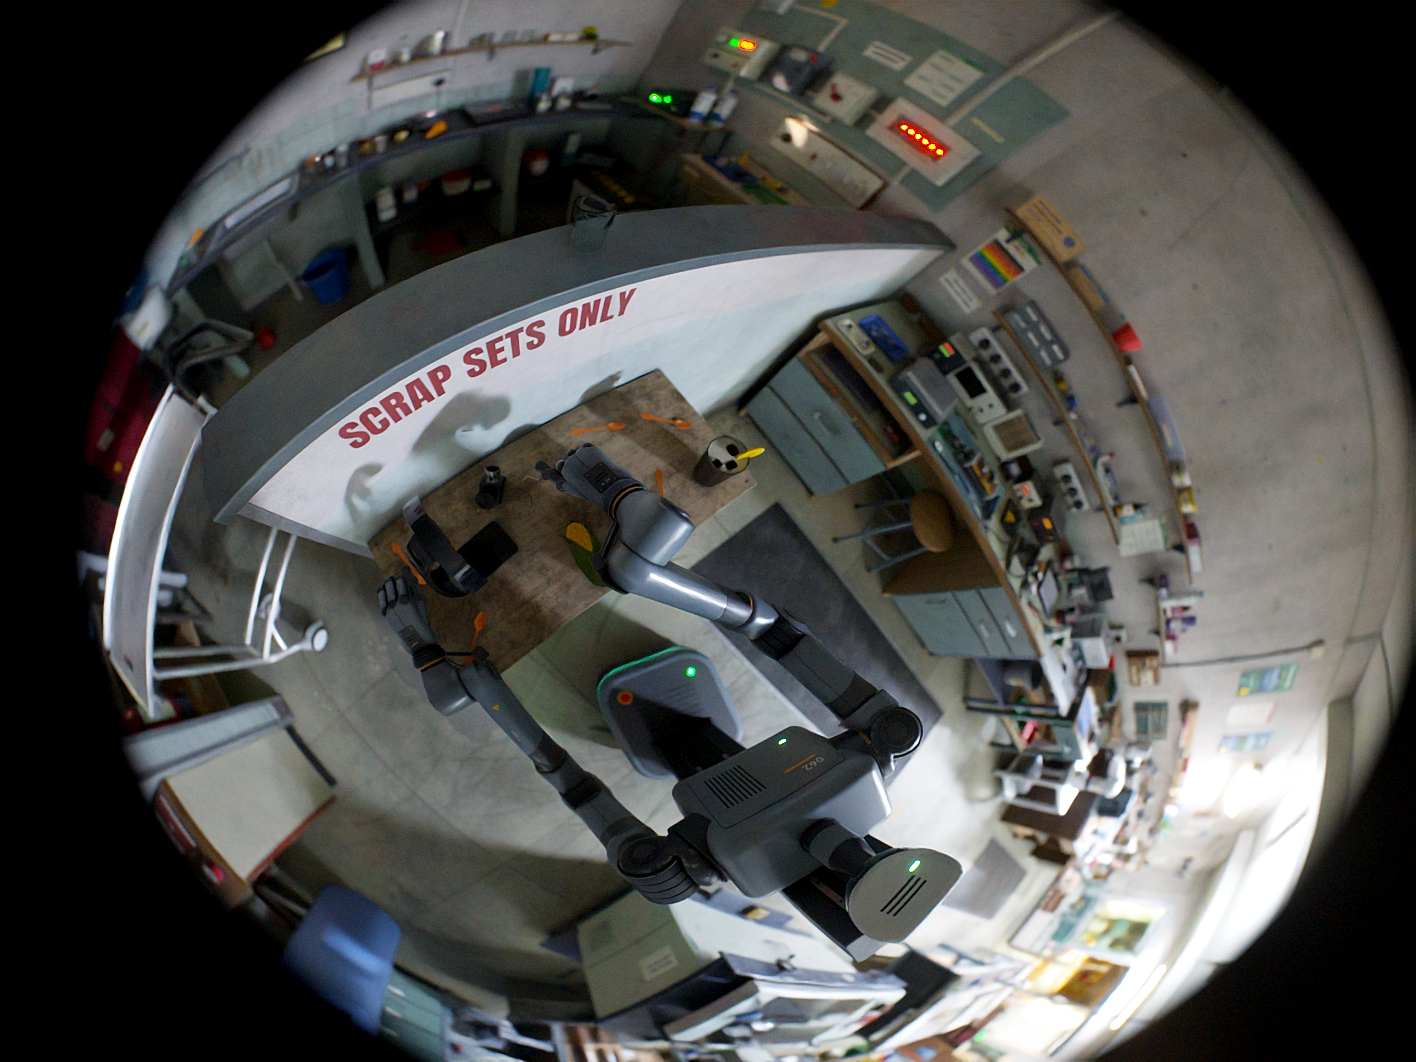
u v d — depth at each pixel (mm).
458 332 306
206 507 494
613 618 1373
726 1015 335
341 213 645
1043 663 1393
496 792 980
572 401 712
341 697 785
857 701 579
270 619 550
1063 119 374
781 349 1367
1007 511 1358
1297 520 448
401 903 495
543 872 922
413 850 690
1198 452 811
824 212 687
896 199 1070
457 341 314
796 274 761
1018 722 1890
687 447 833
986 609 1449
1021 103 412
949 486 1235
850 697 585
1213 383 629
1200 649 1068
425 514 364
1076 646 1464
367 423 308
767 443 1854
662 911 819
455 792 901
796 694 1617
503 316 335
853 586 1884
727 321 825
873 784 458
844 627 1806
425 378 340
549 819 1032
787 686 1608
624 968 539
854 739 534
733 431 1787
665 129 1259
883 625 1917
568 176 1307
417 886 601
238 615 561
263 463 175
